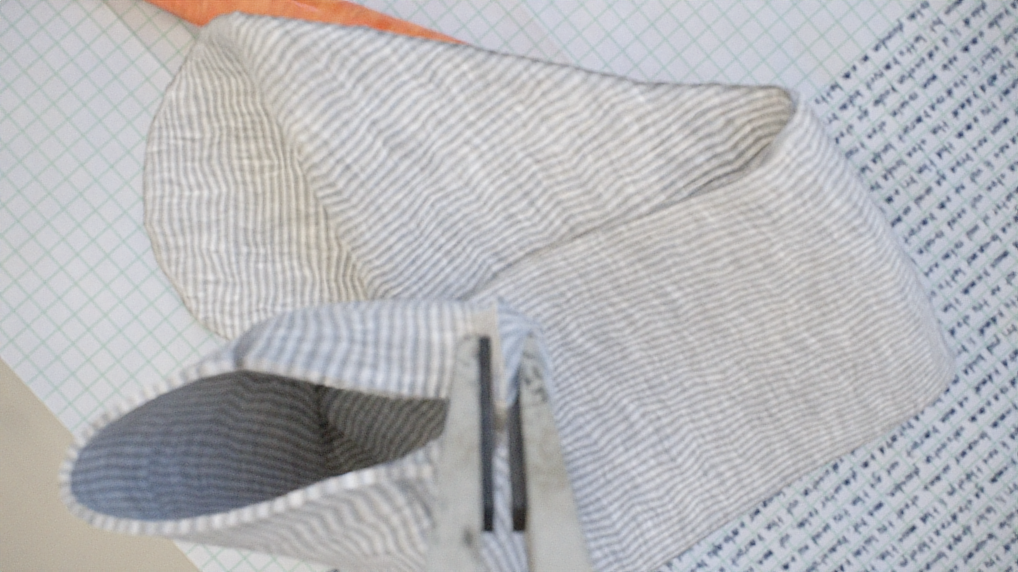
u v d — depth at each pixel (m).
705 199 0.170
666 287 0.187
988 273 0.217
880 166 0.216
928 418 0.217
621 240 0.181
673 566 0.214
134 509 0.136
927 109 0.216
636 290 0.189
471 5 0.210
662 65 0.213
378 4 0.209
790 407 0.201
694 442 0.206
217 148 0.204
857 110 0.215
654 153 0.176
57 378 0.206
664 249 0.180
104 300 0.207
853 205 0.170
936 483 0.217
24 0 0.205
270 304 0.204
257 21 0.172
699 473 0.208
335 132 0.174
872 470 0.216
